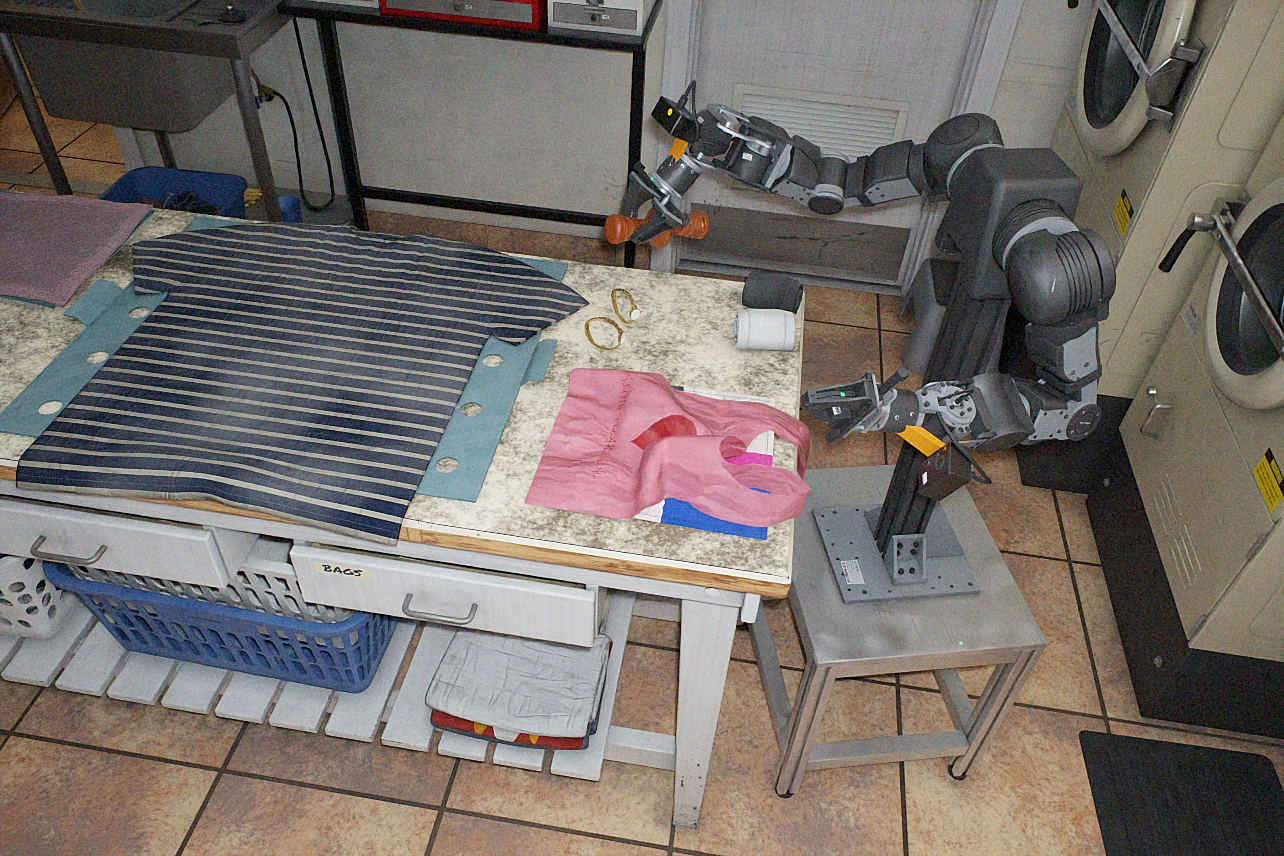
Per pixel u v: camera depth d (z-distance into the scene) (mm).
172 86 2480
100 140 3760
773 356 1505
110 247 1608
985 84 2671
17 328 1465
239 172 3259
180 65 2475
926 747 1840
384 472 1265
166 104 2507
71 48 2435
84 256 1590
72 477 1242
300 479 1240
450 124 3020
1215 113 1862
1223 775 1972
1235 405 1841
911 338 2915
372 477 1257
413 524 1220
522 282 1605
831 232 3155
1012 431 1211
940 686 1972
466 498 1244
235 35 2299
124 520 1376
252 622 1591
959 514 1837
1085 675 2144
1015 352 2805
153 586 1638
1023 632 1639
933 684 2107
